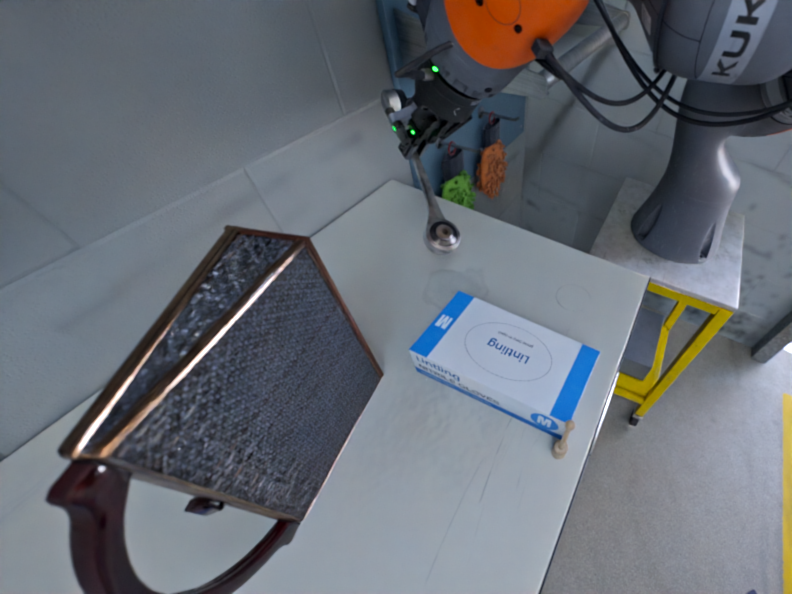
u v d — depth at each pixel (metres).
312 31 0.540
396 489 0.439
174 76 0.419
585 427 0.519
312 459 0.398
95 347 0.448
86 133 0.375
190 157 0.463
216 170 0.495
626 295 0.687
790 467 1.423
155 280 0.478
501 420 0.508
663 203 0.846
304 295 0.328
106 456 0.201
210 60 0.444
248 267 0.290
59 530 0.375
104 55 0.366
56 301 0.401
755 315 1.621
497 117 1.007
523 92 0.648
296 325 0.327
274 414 0.325
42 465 0.407
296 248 0.307
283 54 0.516
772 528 1.277
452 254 0.691
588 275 0.706
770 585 1.172
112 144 0.395
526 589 0.398
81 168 0.381
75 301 0.415
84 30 0.348
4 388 0.390
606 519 1.224
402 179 0.852
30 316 0.387
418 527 0.419
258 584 0.371
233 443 0.288
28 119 0.338
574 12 0.316
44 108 0.344
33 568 0.356
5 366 0.385
